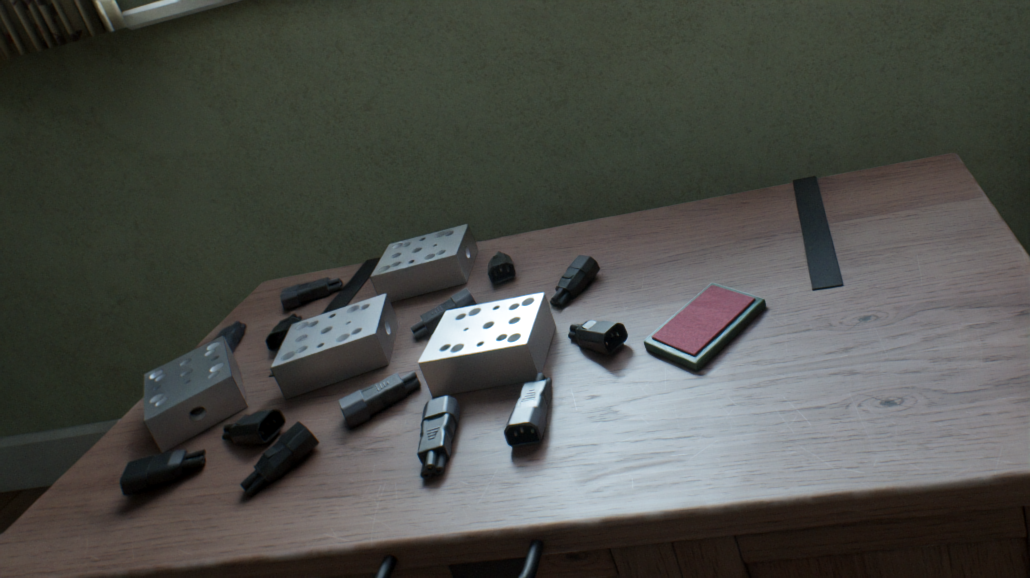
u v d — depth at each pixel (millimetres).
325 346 727
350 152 1201
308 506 581
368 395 668
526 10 1092
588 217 1192
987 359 541
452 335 686
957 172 802
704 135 1125
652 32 1082
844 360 578
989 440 476
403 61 1139
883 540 500
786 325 636
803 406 544
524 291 804
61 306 1372
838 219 775
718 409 564
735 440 531
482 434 606
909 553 511
